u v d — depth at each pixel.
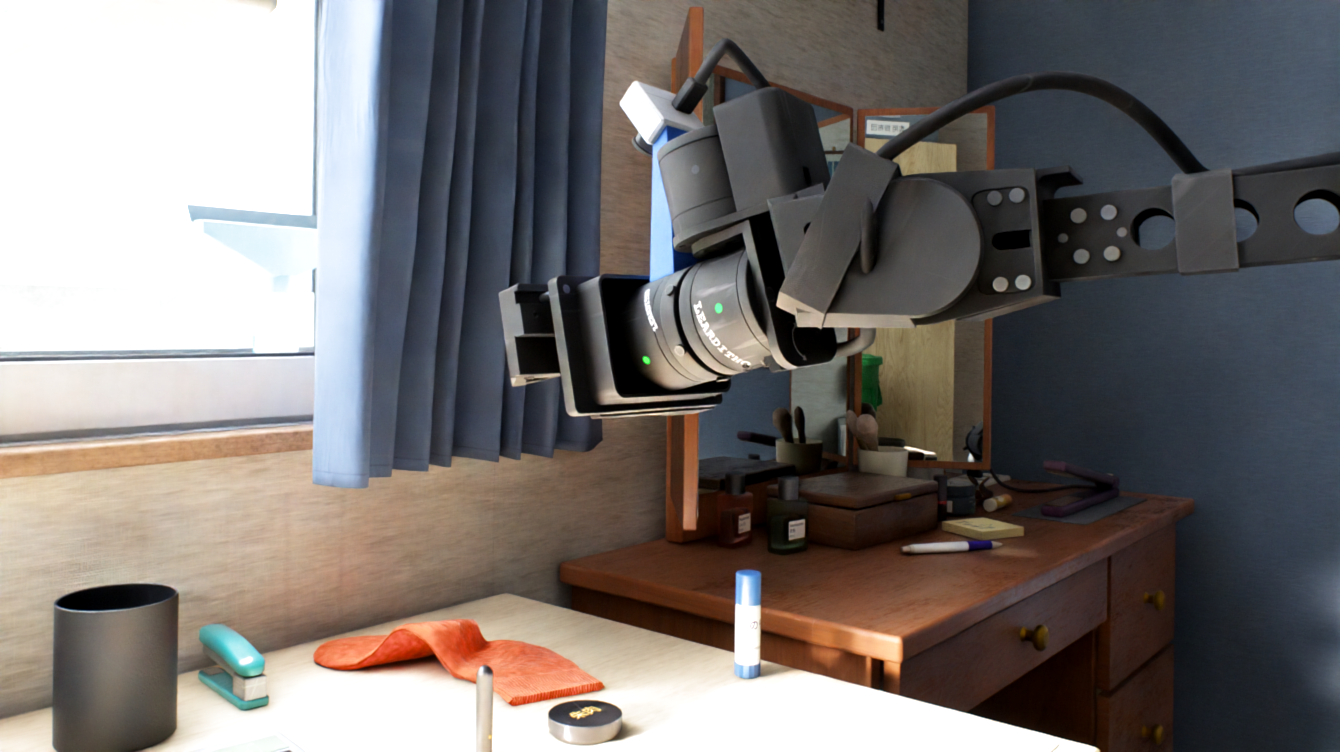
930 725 0.795
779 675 0.906
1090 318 1.950
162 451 0.870
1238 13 1.796
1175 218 0.397
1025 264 0.411
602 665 0.927
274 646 0.972
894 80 1.876
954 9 2.061
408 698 0.841
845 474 1.511
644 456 1.367
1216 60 1.817
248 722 0.787
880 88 1.837
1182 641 1.844
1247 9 1.787
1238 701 1.787
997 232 0.416
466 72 1.010
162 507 0.892
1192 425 1.837
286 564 0.980
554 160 1.105
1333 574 1.700
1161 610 1.586
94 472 0.850
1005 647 1.189
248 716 0.799
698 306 0.486
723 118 0.477
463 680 0.884
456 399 1.069
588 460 1.287
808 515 1.357
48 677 0.826
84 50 0.406
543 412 1.106
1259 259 0.385
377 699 0.838
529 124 1.056
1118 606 1.502
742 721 0.798
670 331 0.500
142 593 0.797
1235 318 1.795
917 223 0.419
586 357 0.522
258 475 0.958
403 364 0.990
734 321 0.473
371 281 0.845
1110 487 1.721
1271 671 1.755
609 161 1.311
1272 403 1.758
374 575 1.054
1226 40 1.807
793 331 0.473
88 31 0.388
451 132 0.985
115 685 0.723
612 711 0.778
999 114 2.065
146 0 0.366
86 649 0.719
